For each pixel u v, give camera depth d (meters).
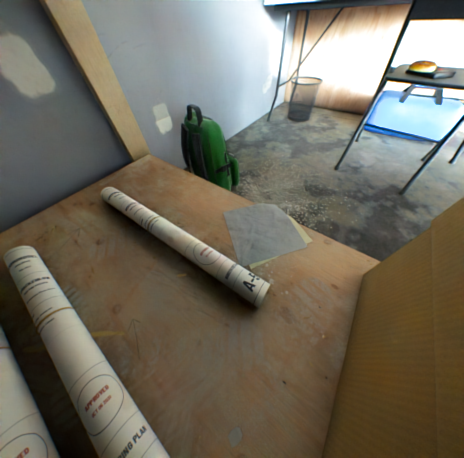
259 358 0.312
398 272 0.276
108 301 0.386
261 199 0.920
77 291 0.403
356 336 0.303
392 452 0.155
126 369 0.309
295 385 0.288
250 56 1.203
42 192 0.621
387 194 0.910
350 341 0.314
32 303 0.340
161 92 0.815
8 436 0.231
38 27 0.475
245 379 0.295
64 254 0.470
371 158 1.135
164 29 0.719
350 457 0.195
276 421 0.263
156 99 0.809
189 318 0.358
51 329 0.308
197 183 0.651
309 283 0.396
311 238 0.474
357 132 0.935
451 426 0.123
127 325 0.354
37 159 0.577
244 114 1.431
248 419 0.266
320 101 1.723
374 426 0.185
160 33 0.713
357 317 0.332
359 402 0.222
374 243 0.723
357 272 0.408
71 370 0.271
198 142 0.666
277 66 1.537
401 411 0.165
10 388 0.269
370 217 0.814
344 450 0.208
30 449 0.228
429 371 0.159
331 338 0.328
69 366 0.274
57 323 0.316
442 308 0.172
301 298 0.376
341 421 0.237
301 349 0.319
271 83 1.573
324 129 1.440
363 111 1.579
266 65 1.398
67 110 0.587
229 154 0.864
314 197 0.916
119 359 0.319
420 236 0.269
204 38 0.877
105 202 0.601
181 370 0.306
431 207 0.841
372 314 0.289
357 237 0.745
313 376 0.294
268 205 0.569
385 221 0.796
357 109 1.595
